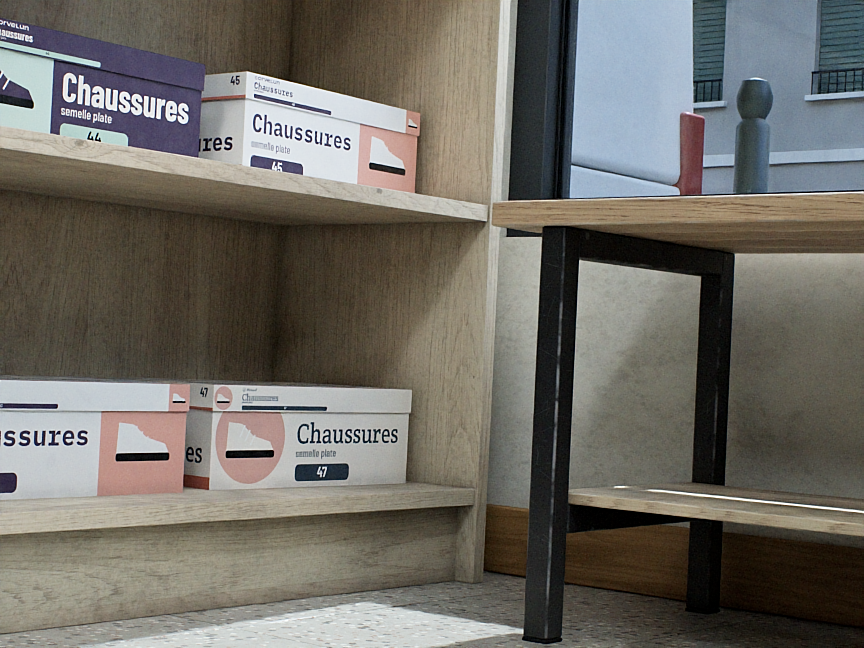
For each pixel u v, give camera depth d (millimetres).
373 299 2223
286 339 2324
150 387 1805
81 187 1898
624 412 2104
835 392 1920
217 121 1922
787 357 1961
